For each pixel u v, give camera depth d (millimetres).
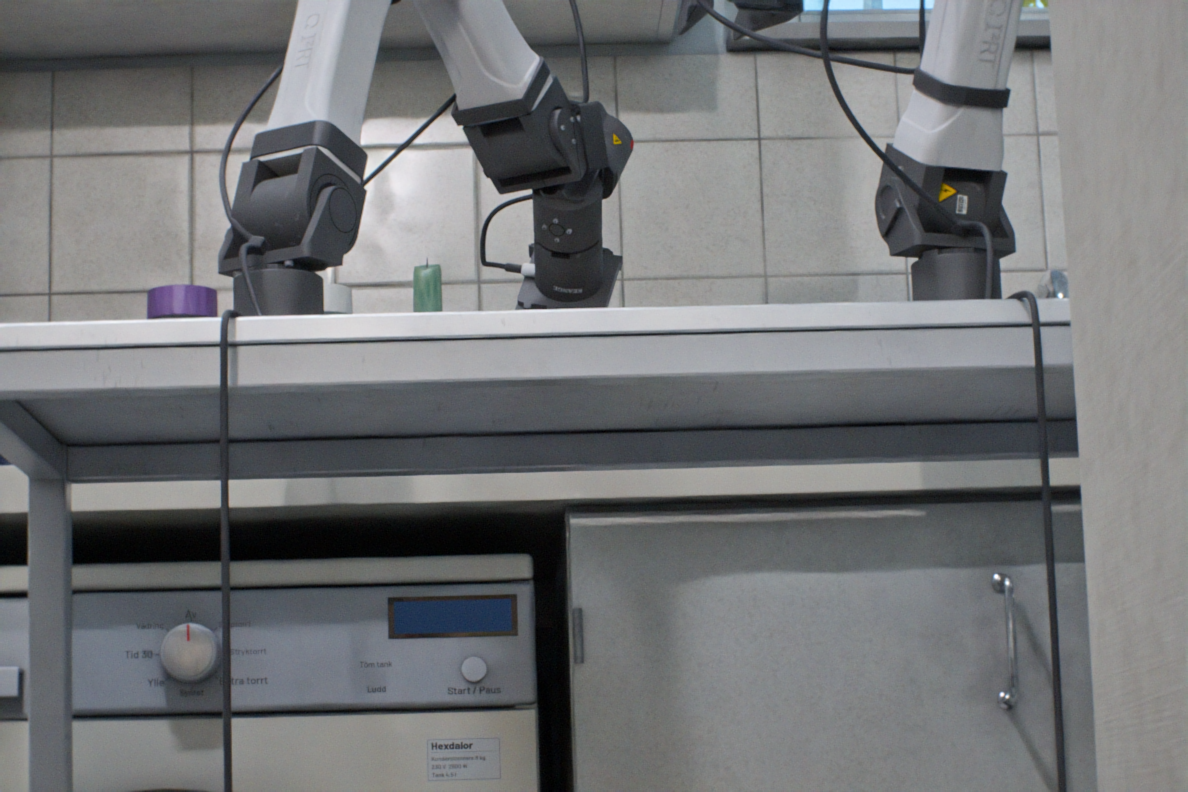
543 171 2134
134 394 1625
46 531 1949
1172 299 443
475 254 2772
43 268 2756
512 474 2104
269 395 1792
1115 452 488
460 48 2049
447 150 2791
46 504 1952
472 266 2770
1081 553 2134
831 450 1977
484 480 2103
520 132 2088
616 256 2247
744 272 2778
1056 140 2813
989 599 2125
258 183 1841
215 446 1965
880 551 2129
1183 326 436
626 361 1619
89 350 1613
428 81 2804
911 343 1626
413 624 2120
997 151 1829
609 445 1973
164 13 2668
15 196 2769
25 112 2786
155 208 2771
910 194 1829
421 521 2208
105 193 2773
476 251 2773
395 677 2113
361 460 1966
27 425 1811
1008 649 2081
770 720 2103
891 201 1842
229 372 1612
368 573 2129
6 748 2098
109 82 2794
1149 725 466
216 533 2247
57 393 1614
